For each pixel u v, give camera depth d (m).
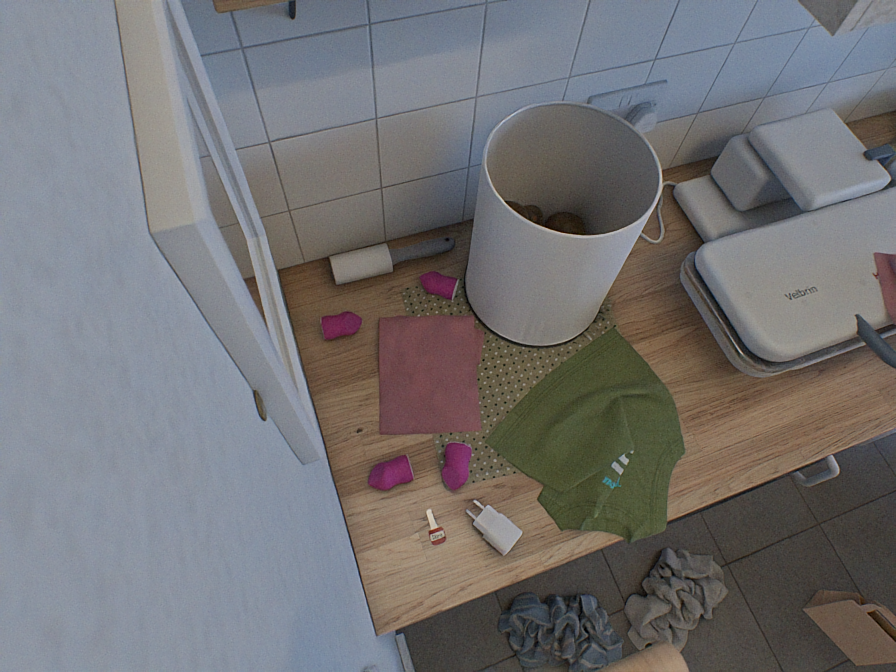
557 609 1.581
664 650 0.329
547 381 0.991
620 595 1.681
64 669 0.091
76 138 0.171
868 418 0.992
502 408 0.967
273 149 0.828
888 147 1.015
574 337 1.024
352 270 1.026
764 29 0.964
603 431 0.944
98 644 0.103
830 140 1.029
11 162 0.125
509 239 0.802
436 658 1.585
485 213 0.825
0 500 0.088
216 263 0.252
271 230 0.972
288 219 0.963
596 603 1.644
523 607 1.601
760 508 1.816
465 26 0.763
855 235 0.964
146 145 0.243
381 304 1.047
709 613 1.657
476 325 1.036
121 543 0.124
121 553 0.123
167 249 0.234
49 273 0.128
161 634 0.130
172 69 0.269
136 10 0.282
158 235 0.226
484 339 1.024
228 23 0.653
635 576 1.707
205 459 0.210
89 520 0.113
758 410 0.989
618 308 1.067
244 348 0.319
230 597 0.190
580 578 1.697
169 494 0.162
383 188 0.979
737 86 1.071
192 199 0.232
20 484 0.094
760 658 1.623
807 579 1.725
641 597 1.649
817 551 1.764
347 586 0.609
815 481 1.417
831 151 1.017
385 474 0.870
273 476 0.349
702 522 1.788
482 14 0.757
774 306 0.892
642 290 1.088
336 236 1.045
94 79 0.209
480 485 0.908
